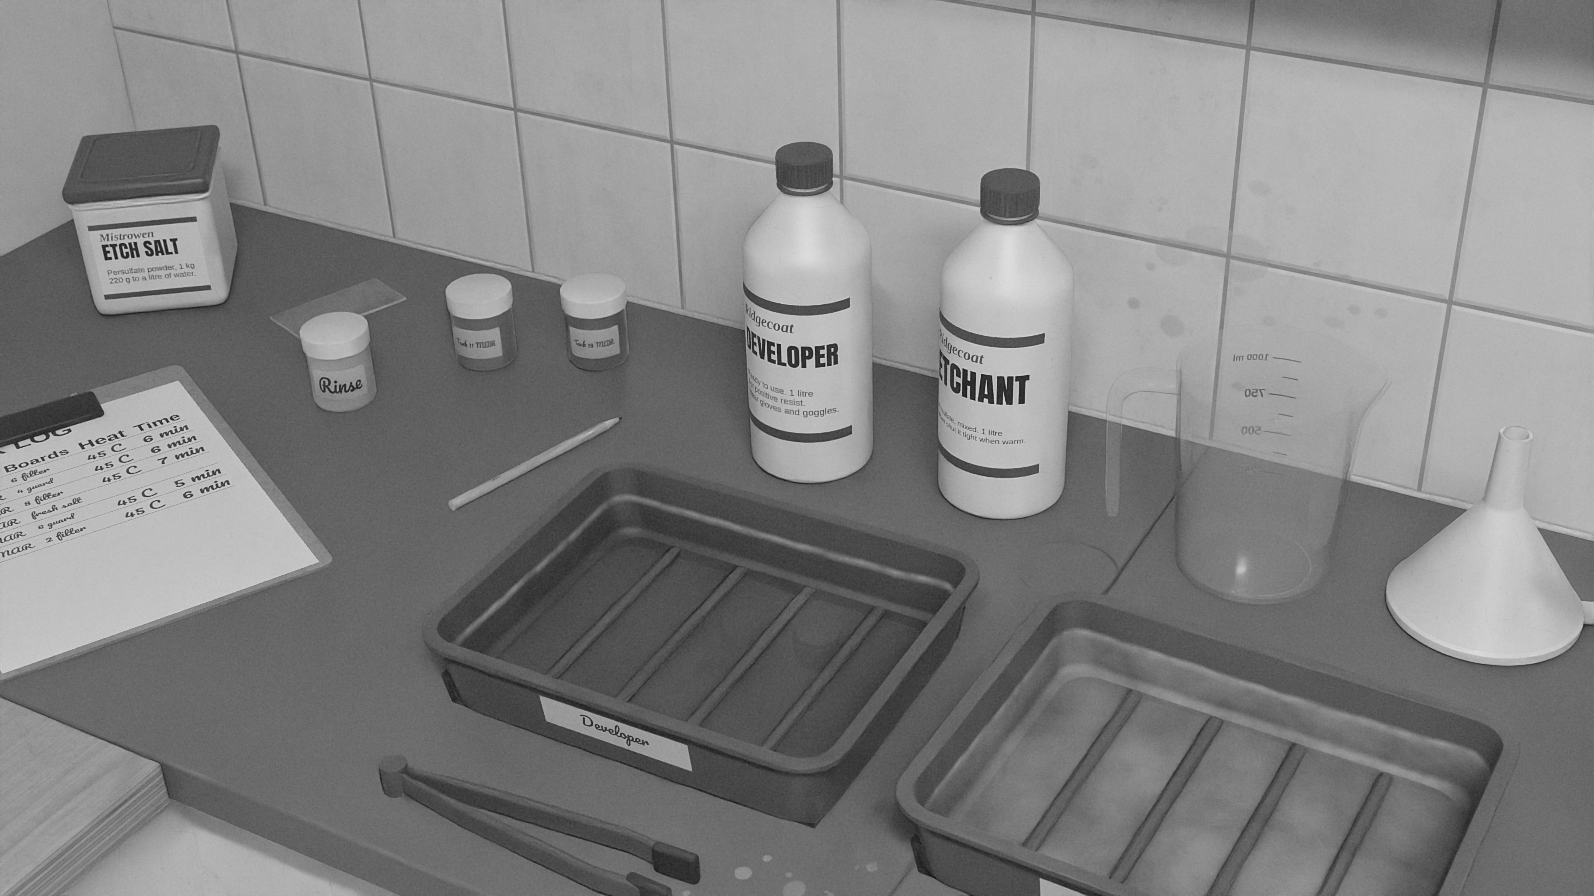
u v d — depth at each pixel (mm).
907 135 1452
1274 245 1350
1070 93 1371
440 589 1326
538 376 1560
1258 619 1273
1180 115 1338
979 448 1344
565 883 1092
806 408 1381
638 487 1342
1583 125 1210
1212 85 1316
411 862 1110
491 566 1246
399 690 1237
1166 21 1310
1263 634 1260
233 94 1783
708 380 1548
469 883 1094
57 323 1657
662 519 1342
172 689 1244
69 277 1728
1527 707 1193
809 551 1293
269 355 1601
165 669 1262
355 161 1747
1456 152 1257
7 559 1363
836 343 1359
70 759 1191
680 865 1083
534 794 1153
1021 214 1276
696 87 1525
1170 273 1400
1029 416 1327
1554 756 1156
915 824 1068
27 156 1770
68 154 1810
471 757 1182
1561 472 1327
